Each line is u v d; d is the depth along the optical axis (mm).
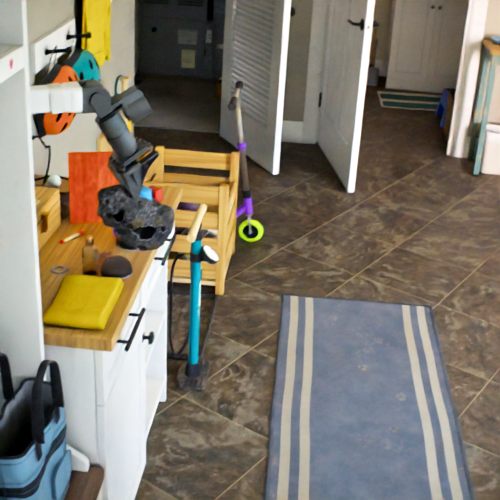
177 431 2794
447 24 6654
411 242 4249
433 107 6494
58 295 1929
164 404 2924
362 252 4113
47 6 2633
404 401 3009
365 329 3449
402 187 4934
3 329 1767
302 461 2684
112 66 3555
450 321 3552
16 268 1701
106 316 1868
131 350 2145
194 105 6200
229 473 2620
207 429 2813
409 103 6567
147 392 2809
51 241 2216
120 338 2036
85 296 1922
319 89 5406
